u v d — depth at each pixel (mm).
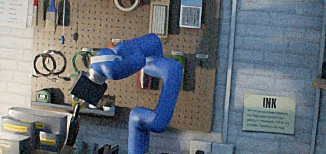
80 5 3201
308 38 2961
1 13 3340
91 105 3193
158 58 2975
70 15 3221
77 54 3197
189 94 3114
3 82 3387
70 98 3274
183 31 3084
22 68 3349
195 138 3156
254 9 3009
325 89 2969
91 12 3191
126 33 3158
